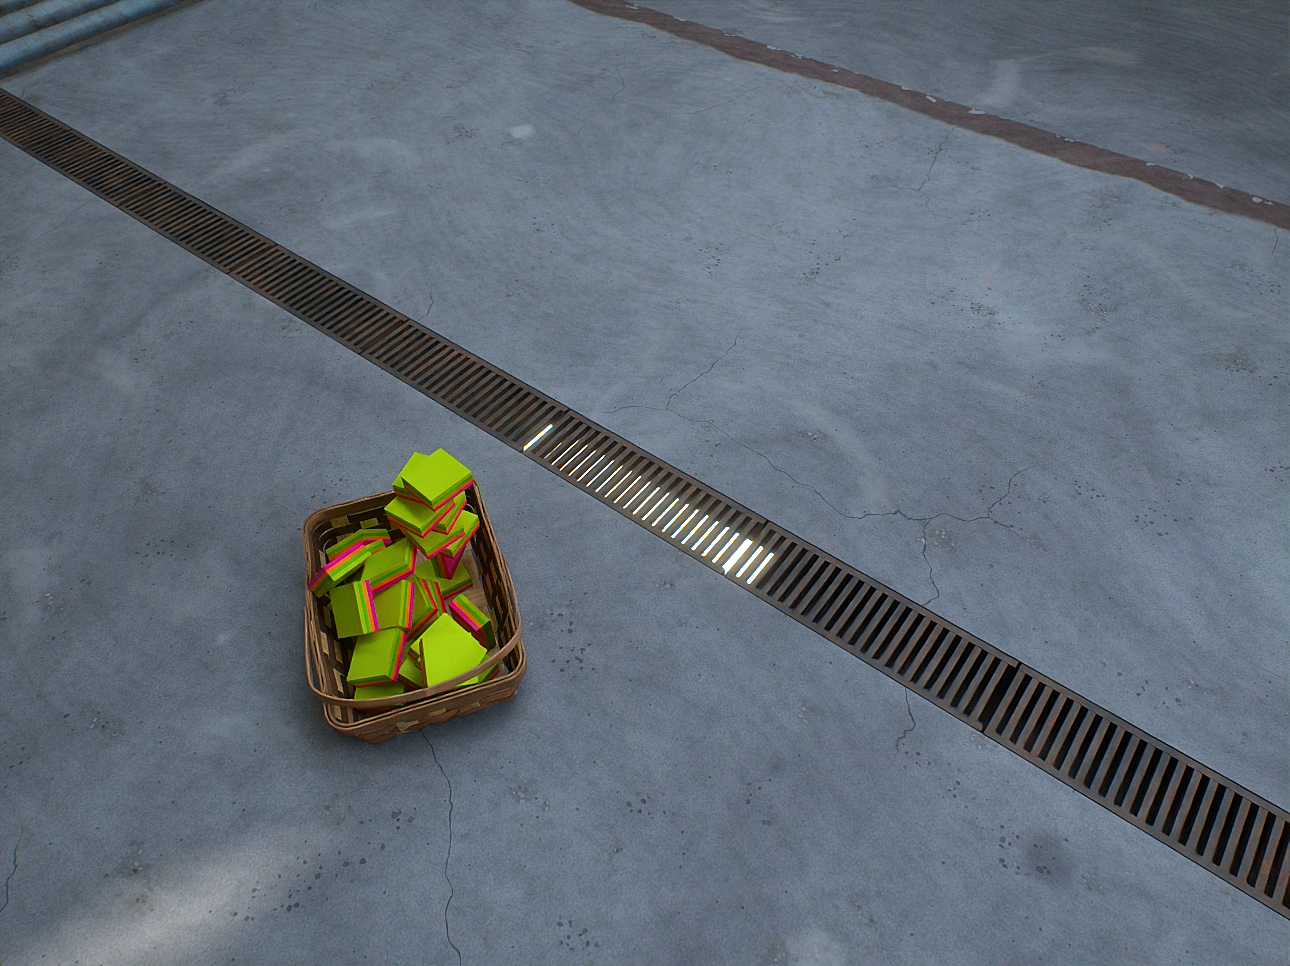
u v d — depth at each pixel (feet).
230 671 4.998
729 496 5.768
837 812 4.440
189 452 6.087
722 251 7.493
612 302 7.074
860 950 4.036
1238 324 6.794
